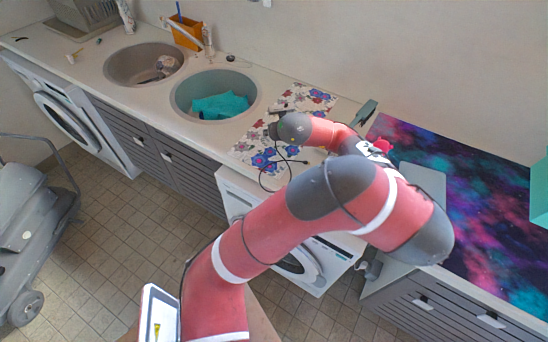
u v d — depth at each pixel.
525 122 0.885
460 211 0.853
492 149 1.007
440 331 1.065
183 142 1.058
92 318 1.423
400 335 1.410
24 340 1.356
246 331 0.518
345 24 0.973
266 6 1.058
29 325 1.396
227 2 1.176
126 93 1.172
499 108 0.897
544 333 0.682
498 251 0.776
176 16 1.358
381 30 0.923
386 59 0.983
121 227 1.736
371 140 1.033
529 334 0.757
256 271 0.455
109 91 1.177
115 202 1.846
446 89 0.945
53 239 1.503
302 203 0.344
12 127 1.672
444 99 0.972
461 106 0.958
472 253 0.770
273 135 0.807
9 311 1.287
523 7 0.701
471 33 0.797
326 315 1.458
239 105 1.360
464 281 0.726
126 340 0.780
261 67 1.319
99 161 2.057
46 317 1.420
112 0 1.497
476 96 0.909
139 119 1.193
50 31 1.480
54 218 1.511
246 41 1.272
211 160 1.087
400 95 1.051
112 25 1.507
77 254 1.625
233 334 0.484
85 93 1.336
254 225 0.412
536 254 0.774
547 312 0.682
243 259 0.436
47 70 1.351
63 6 1.397
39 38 1.432
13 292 1.324
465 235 0.804
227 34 1.304
